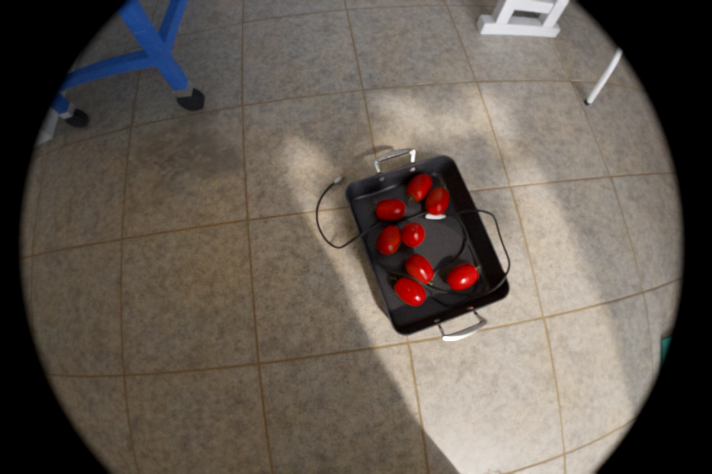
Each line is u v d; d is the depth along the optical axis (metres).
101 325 0.633
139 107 0.765
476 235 0.657
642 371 0.619
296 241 0.684
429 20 0.844
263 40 0.817
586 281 0.671
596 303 0.659
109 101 0.772
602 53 0.847
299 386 0.614
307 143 0.740
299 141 0.741
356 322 0.645
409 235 0.605
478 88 0.789
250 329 0.639
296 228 0.691
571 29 0.865
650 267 0.680
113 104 0.769
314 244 0.683
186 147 0.736
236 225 0.691
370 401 0.609
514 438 0.592
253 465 0.575
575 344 0.637
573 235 0.696
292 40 0.817
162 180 0.715
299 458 0.581
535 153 0.745
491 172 0.730
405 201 0.705
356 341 0.636
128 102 0.769
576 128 0.767
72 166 0.724
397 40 0.821
